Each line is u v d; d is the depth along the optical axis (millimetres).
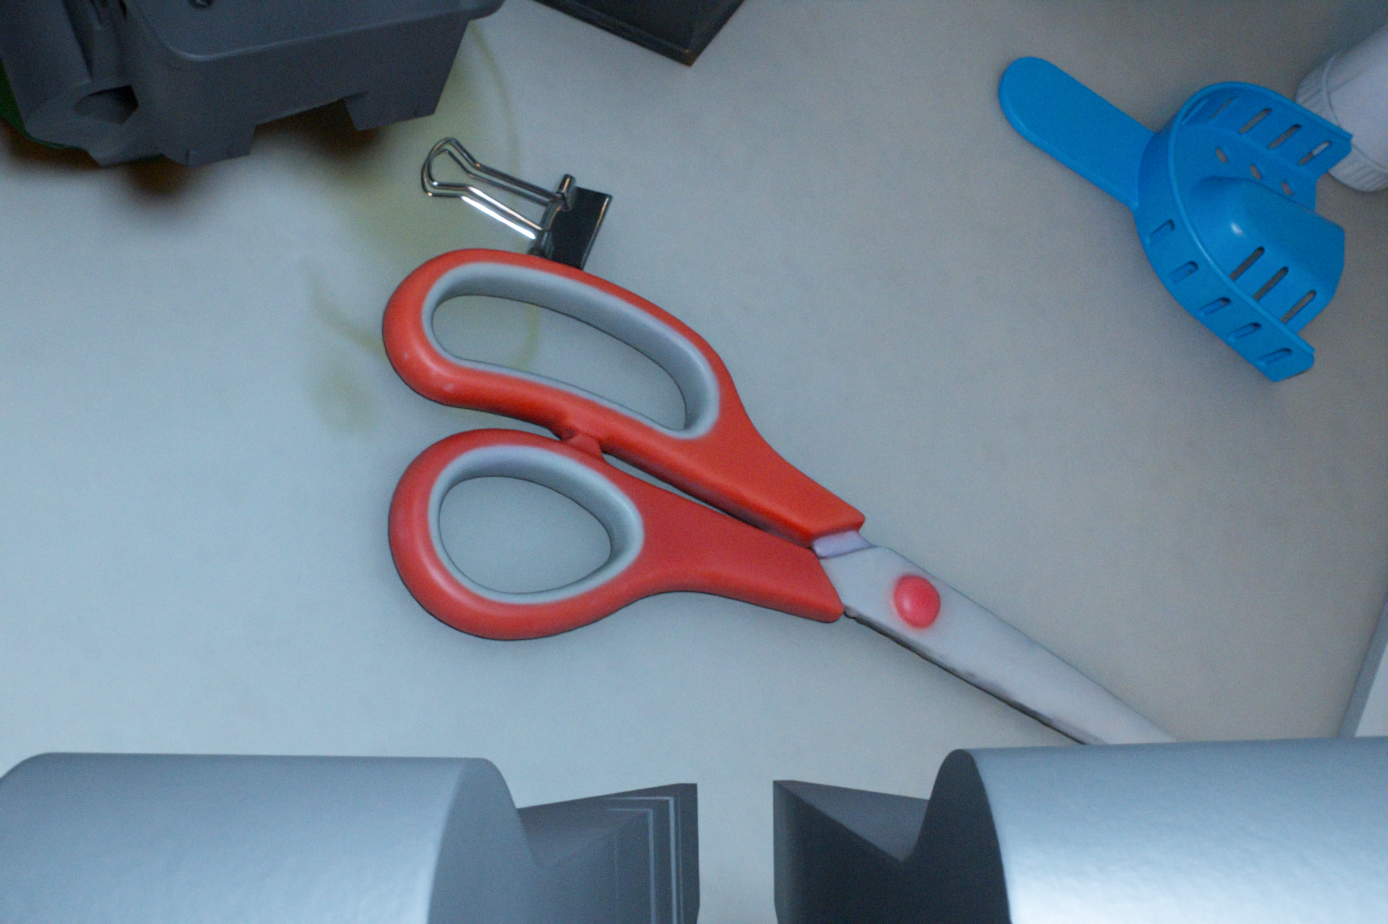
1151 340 411
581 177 354
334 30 191
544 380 321
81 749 275
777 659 337
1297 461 420
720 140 373
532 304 338
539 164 351
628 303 335
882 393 370
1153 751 69
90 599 283
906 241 388
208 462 299
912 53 408
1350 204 462
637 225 356
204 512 296
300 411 310
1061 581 375
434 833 66
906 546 360
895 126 398
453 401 317
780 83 386
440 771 69
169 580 290
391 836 66
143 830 67
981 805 67
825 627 344
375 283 325
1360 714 394
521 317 337
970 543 367
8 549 280
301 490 305
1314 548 413
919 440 370
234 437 303
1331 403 432
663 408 344
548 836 98
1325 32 482
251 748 287
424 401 322
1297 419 425
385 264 327
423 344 312
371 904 64
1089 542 382
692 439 331
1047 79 421
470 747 303
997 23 424
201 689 286
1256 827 64
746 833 321
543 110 355
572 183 343
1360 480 428
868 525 357
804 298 369
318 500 306
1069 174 418
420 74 208
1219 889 63
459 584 300
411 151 337
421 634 306
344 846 65
